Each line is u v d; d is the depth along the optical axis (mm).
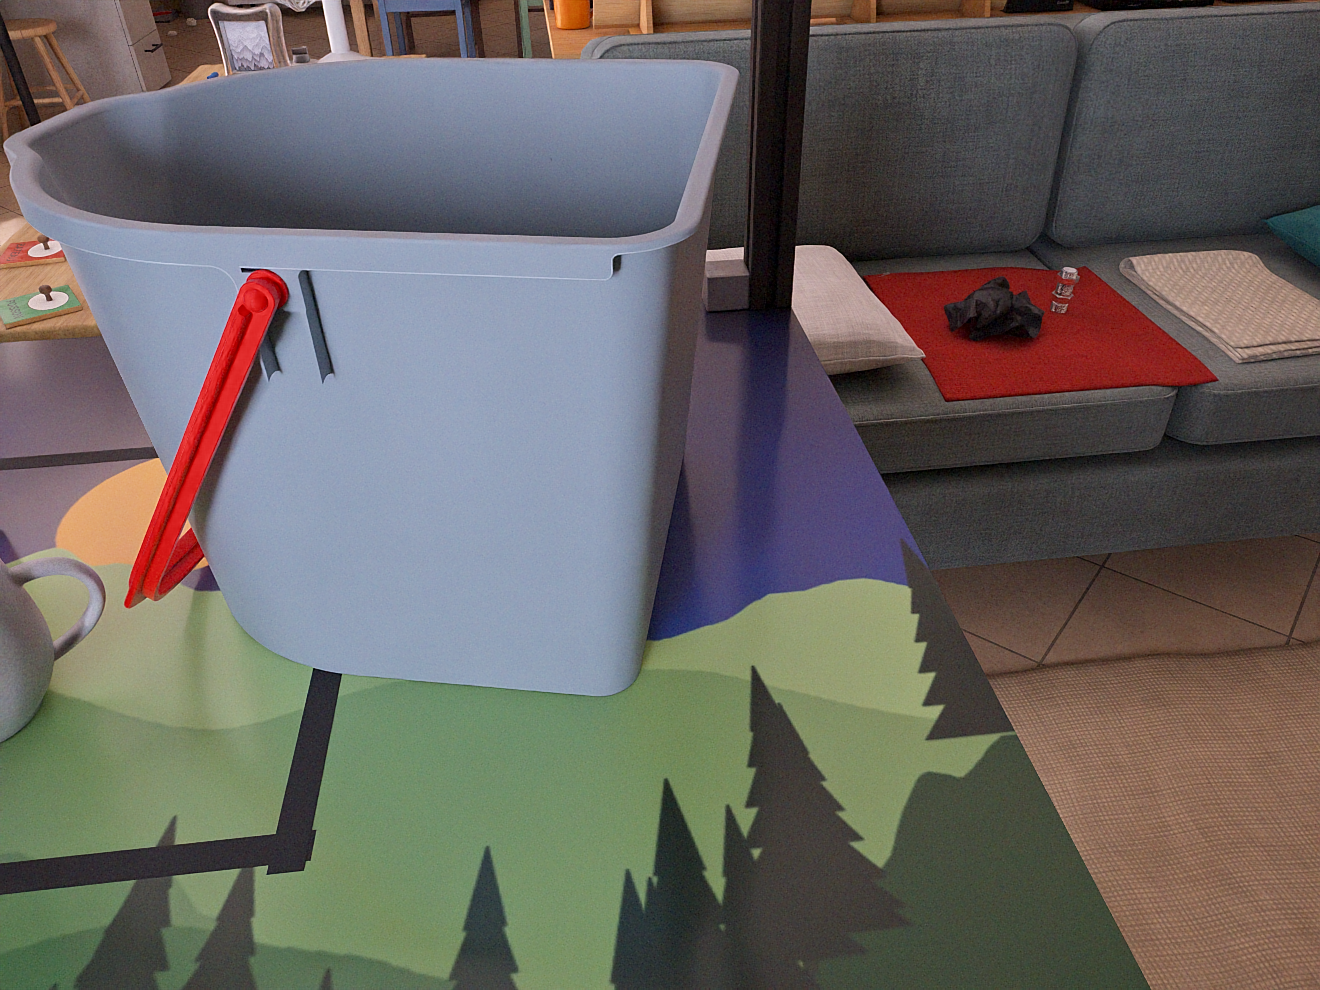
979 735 505
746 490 684
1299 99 1752
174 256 385
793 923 424
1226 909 1250
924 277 1781
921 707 521
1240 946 1209
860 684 535
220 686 544
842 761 494
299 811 476
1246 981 1172
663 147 619
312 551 489
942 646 557
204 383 412
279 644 551
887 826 462
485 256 367
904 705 523
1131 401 1469
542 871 447
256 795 484
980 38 1651
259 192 619
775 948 415
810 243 1803
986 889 435
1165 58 1693
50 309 1026
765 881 441
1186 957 1199
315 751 505
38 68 4570
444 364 409
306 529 480
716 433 745
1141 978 402
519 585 484
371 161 641
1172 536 1607
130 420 779
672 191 634
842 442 731
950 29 1648
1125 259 1773
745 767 492
